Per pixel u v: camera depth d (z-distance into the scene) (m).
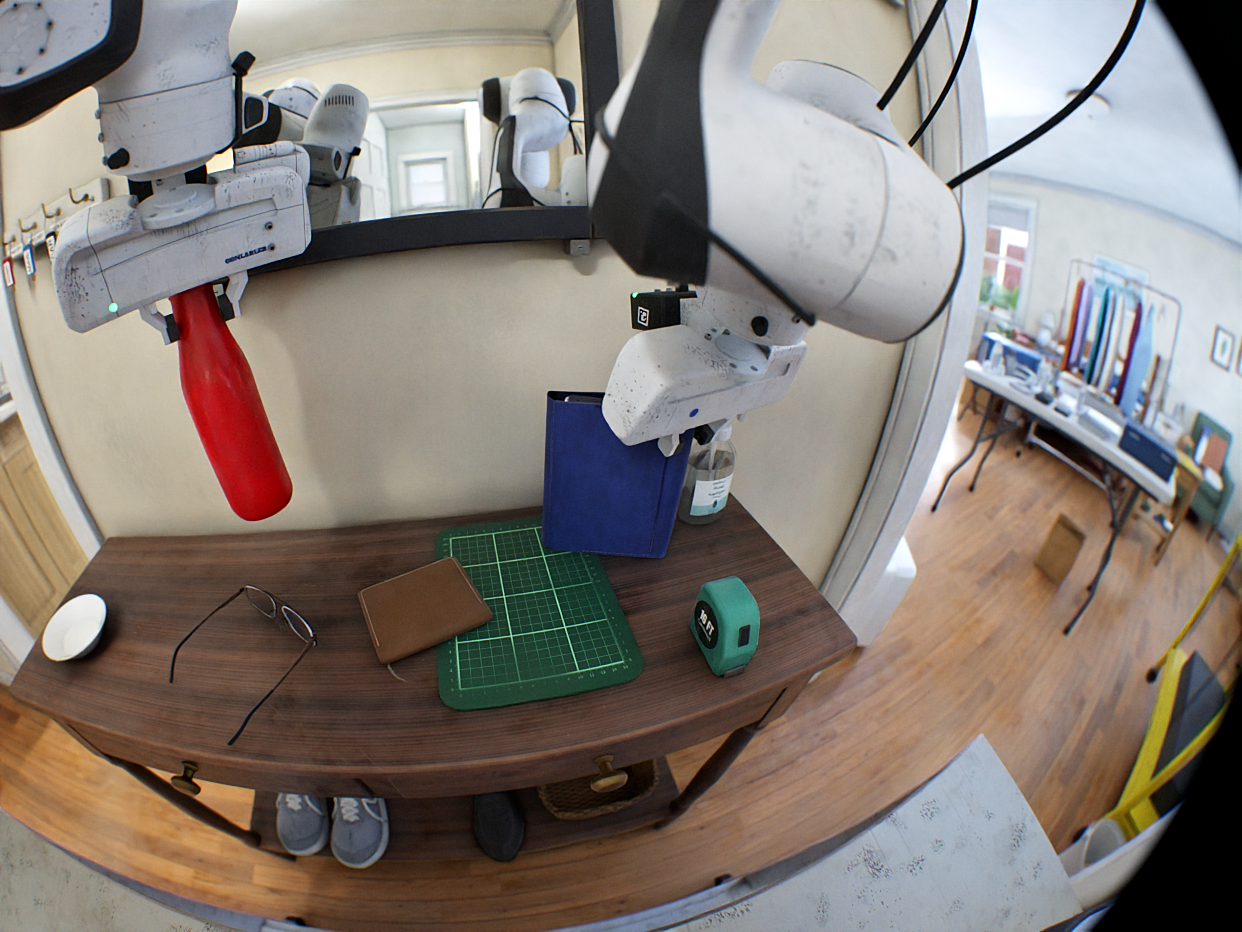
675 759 0.826
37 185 0.260
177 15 0.102
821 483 0.660
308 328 0.425
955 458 1.836
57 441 0.407
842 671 0.935
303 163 0.257
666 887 0.527
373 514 0.537
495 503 0.558
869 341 0.547
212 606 0.381
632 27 0.329
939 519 1.415
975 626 0.870
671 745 0.335
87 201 0.286
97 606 0.327
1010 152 0.082
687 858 0.582
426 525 0.521
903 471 0.595
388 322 0.438
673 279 0.170
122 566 0.416
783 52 0.345
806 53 0.344
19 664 0.606
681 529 0.486
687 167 0.120
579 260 0.441
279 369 0.438
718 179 0.121
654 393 0.268
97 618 0.319
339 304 0.421
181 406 0.432
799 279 0.138
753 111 0.108
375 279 0.417
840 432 0.616
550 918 0.493
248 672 0.313
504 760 0.258
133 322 0.376
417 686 0.319
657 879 0.549
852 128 0.111
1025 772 0.333
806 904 0.114
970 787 0.126
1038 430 1.969
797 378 0.552
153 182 0.210
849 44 0.333
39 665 0.240
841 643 0.303
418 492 0.533
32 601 0.838
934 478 1.702
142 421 0.428
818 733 0.785
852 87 0.130
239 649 0.335
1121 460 0.445
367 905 0.499
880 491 0.649
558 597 0.404
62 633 0.283
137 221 0.182
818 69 0.139
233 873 0.487
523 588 0.417
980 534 1.247
